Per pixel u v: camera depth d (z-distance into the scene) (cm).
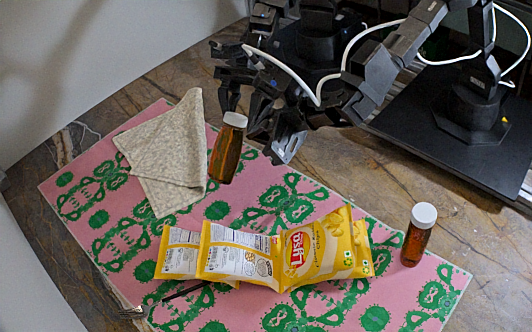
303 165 92.8
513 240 72.5
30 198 91.8
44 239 82.3
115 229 83.5
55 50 98.9
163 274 70.5
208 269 68.2
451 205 80.9
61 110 108.6
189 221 83.9
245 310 68.9
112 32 111.0
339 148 95.7
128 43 117.1
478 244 73.3
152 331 66.6
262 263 72.5
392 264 72.7
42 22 92.0
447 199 82.2
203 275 68.0
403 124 92.9
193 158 95.2
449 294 66.7
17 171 99.5
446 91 99.4
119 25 111.7
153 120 108.2
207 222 75.8
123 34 114.3
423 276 70.1
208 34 140.2
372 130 97.6
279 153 64.2
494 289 65.7
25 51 91.6
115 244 80.7
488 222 76.6
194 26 133.8
